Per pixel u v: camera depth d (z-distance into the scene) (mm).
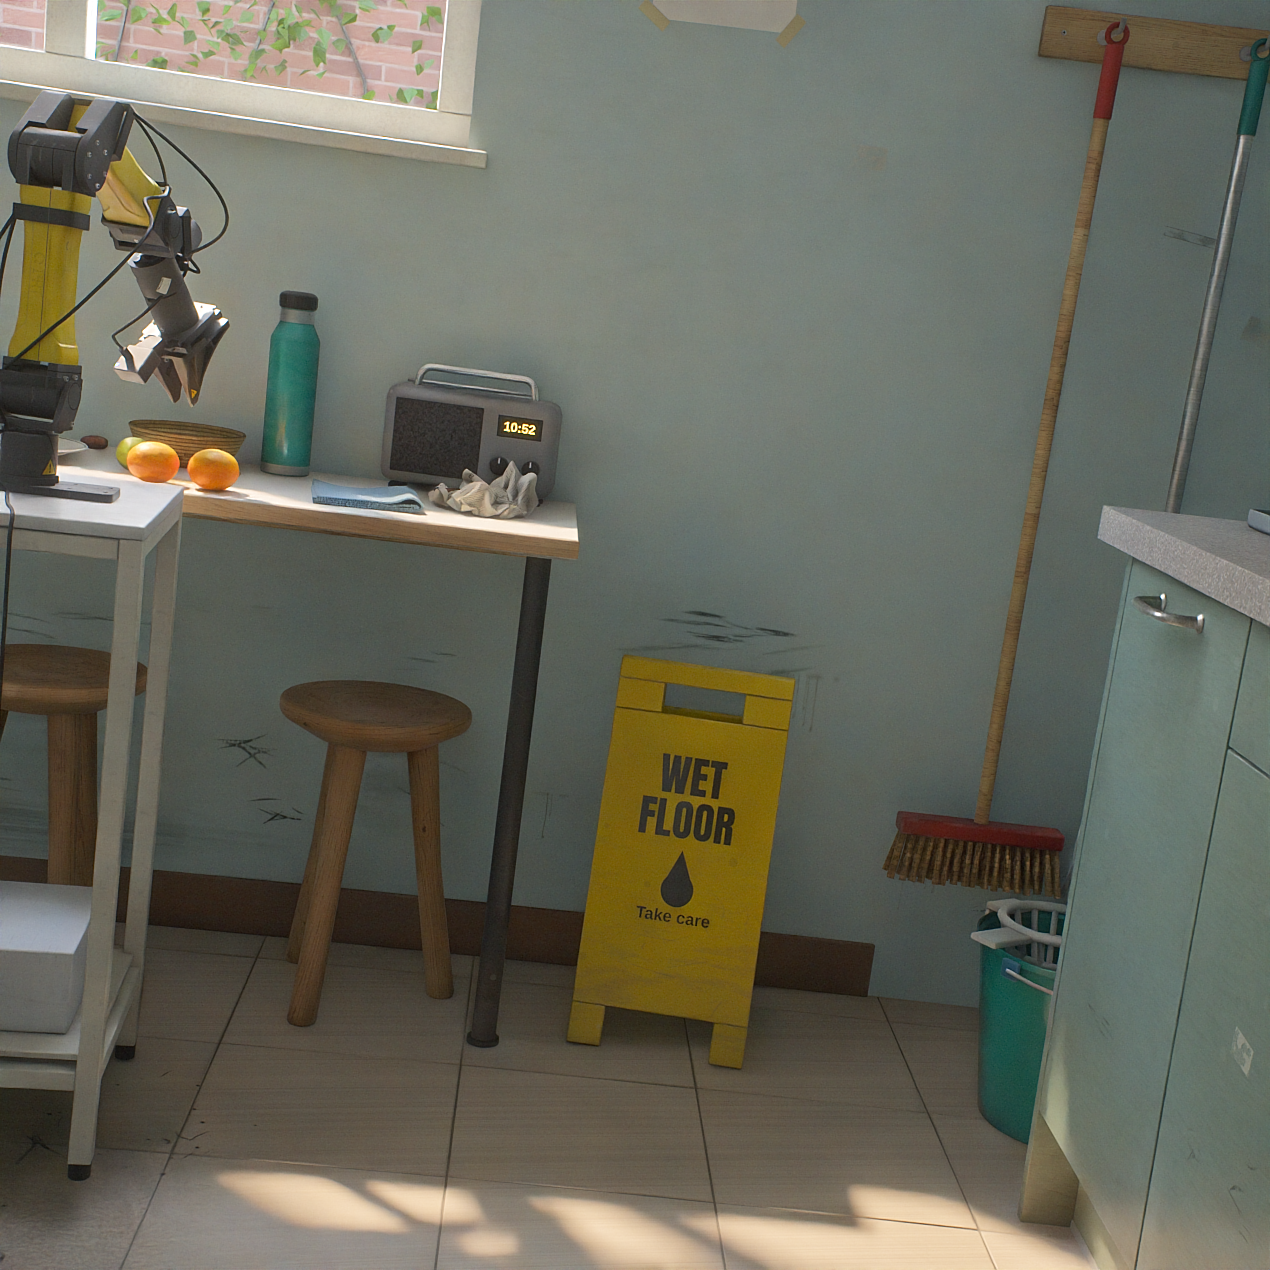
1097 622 3119
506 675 3095
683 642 3097
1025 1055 2708
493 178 2940
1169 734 2147
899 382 3028
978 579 3096
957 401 3038
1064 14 2914
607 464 3034
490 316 2981
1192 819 2050
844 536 3073
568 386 3007
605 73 2917
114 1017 2452
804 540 3072
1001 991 2724
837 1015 3126
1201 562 1993
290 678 3081
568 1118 2632
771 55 2923
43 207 2261
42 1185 2301
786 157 2953
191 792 3111
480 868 3158
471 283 2970
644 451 3032
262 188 2930
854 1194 2524
